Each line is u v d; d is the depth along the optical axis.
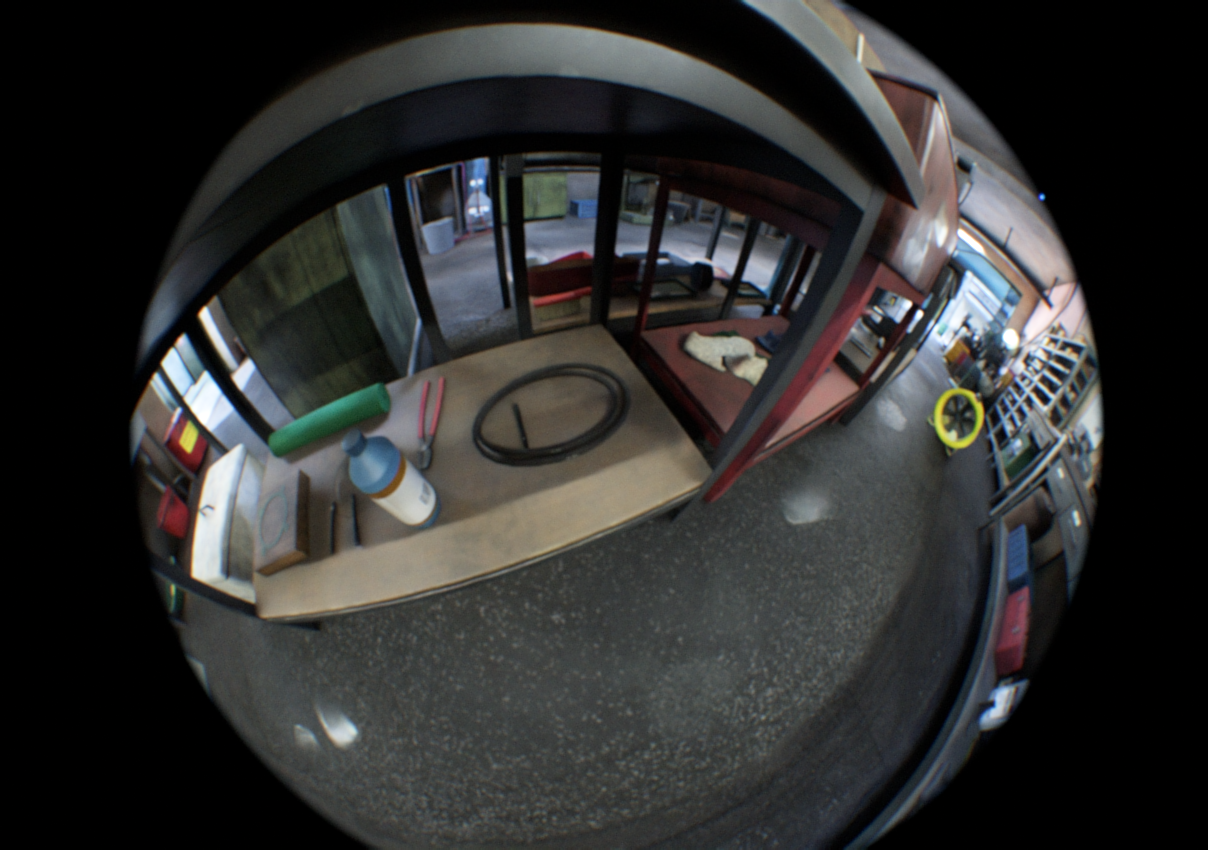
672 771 0.274
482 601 0.494
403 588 0.309
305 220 0.175
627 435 0.533
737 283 0.913
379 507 0.379
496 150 0.301
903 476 0.814
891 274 0.212
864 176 0.085
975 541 0.572
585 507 0.439
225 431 0.501
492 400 0.522
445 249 1.847
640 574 0.575
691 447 0.531
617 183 0.441
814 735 0.281
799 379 0.356
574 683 0.412
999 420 1.327
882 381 0.730
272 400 0.709
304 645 0.255
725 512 0.684
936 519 0.677
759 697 0.386
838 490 0.750
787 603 0.533
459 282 1.382
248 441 0.540
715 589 0.560
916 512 0.702
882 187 0.093
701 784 0.241
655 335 0.766
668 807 0.197
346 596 0.267
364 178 0.204
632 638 0.485
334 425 0.421
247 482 0.276
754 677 0.421
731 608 0.532
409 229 0.365
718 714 0.369
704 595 0.551
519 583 0.533
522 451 0.476
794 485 0.750
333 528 0.324
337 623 0.348
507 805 0.168
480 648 0.428
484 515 0.409
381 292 0.598
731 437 0.432
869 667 0.374
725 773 0.256
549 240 1.948
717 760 0.285
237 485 0.233
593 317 0.733
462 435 0.494
